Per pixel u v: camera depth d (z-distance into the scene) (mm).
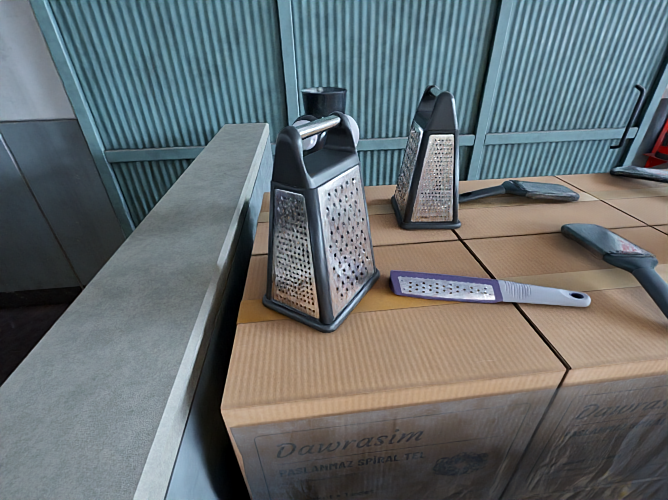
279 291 462
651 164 2246
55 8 1422
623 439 507
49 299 2283
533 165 2061
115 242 2118
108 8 1444
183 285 529
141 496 287
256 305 491
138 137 1726
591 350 413
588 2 1635
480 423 431
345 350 419
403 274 508
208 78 1624
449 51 1678
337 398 369
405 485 500
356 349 420
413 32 1620
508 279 535
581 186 867
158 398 361
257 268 574
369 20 1571
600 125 1975
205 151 1183
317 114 625
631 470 571
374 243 639
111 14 1455
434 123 589
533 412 433
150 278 546
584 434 482
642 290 509
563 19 1661
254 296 511
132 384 376
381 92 1745
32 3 1386
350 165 428
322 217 390
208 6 1476
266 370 395
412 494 518
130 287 527
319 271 409
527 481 545
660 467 578
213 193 851
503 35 1646
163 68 1581
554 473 542
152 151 1744
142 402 357
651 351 410
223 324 570
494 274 549
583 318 460
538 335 444
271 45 1582
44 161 1822
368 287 511
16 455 313
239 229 753
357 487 486
